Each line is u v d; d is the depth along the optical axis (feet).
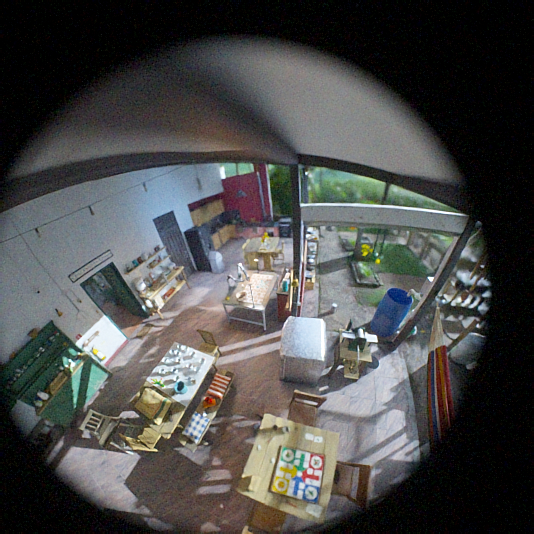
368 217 4.689
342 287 13.293
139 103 0.272
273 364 9.413
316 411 5.734
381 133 1.002
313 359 6.099
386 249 16.627
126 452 6.176
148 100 0.289
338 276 14.609
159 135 0.506
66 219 7.812
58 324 8.044
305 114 1.065
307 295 13.540
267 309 13.286
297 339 7.042
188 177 17.574
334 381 7.615
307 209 5.550
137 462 5.777
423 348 7.001
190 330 13.129
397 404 5.516
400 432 4.541
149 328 14.209
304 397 5.546
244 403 7.888
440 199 3.052
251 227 24.734
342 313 11.120
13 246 5.310
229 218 28.298
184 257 19.452
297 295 8.330
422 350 6.943
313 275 14.068
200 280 19.265
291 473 3.592
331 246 19.702
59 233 7.592
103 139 0.357
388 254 15.701
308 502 2.780
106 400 8.858
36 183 1.654
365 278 13.133
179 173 16.180
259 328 11.908
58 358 7.909
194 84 0.402
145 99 0.281
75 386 7.868
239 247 24.886
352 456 4.629
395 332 8.559
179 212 17.392
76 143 0.299
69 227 8.097
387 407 5.623
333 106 0.779
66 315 8.538
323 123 1.217
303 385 7.948
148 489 4.736
